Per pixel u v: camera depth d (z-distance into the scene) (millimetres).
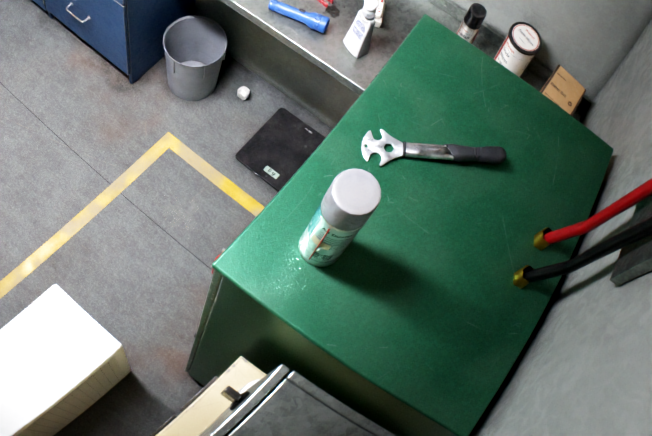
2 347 1405
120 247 2145
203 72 2374
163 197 2274
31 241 2153
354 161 952
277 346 903
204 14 2646
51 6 2688
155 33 2508
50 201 2259
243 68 2648
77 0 2459
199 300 2013
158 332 1937
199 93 2501
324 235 755
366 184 715
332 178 934
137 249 2140
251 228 885
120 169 2349
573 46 1412
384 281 818
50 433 1598
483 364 704
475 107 1007
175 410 1744
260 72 2595
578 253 817
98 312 1983
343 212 697
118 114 2506
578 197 870
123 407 1751
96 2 2348
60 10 2642
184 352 1888
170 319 1968
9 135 2438
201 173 2336
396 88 1039
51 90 2577
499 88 1031
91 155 2386
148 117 2497
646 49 1087
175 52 2591
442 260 831
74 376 1362
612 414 446
